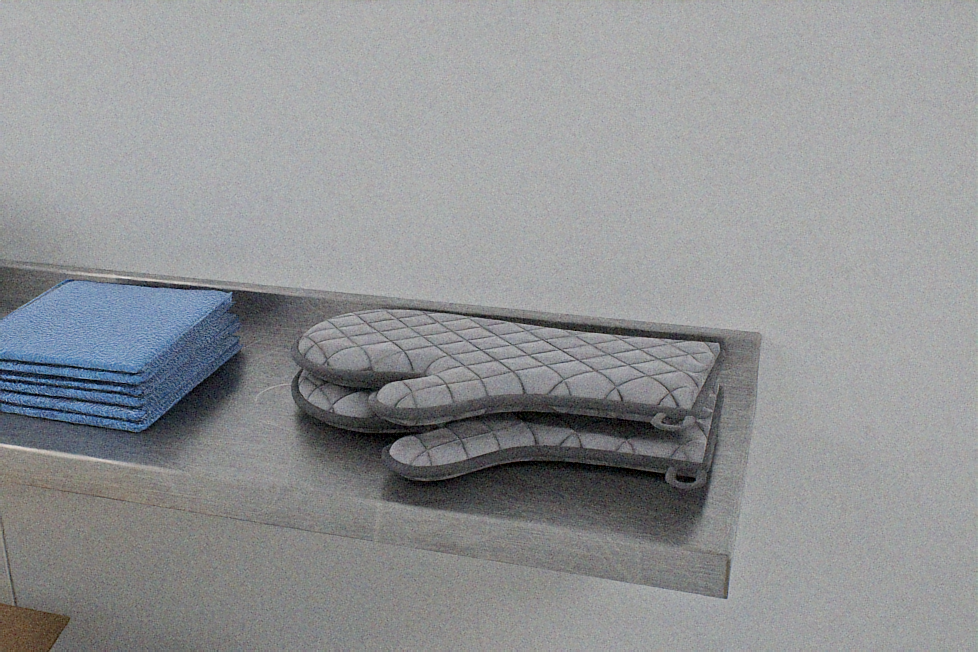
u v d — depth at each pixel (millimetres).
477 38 860
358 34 887
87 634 1209
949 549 887
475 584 1035
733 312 874
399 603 1069
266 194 961
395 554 1050
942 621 910
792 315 861
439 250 930
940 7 759
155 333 863
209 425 842
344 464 785
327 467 782
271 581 1107
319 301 963
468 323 869
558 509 726
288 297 971
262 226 973
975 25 756
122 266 1031
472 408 747
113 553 1157
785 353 873
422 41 874
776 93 809
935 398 850
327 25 892
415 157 909
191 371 892
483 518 720
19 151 1021
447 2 857
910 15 766
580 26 834
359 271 959
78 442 823
